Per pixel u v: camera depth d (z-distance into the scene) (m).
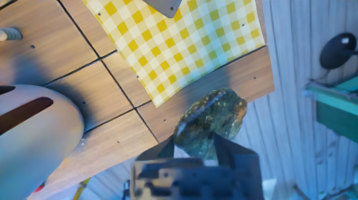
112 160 0.372
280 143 1.523
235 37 0.293
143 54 0.280
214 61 0.306
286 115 1.380
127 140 0.355
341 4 1.037
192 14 0.265
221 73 0.320
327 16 1.056
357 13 1.080
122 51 0.273
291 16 1.022
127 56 0.277
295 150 1.600
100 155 0.361
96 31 0.255
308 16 1.036
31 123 0.199
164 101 0.326
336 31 1.112
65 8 0.244
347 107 1.010
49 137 0.212
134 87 0.304
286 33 1.062
